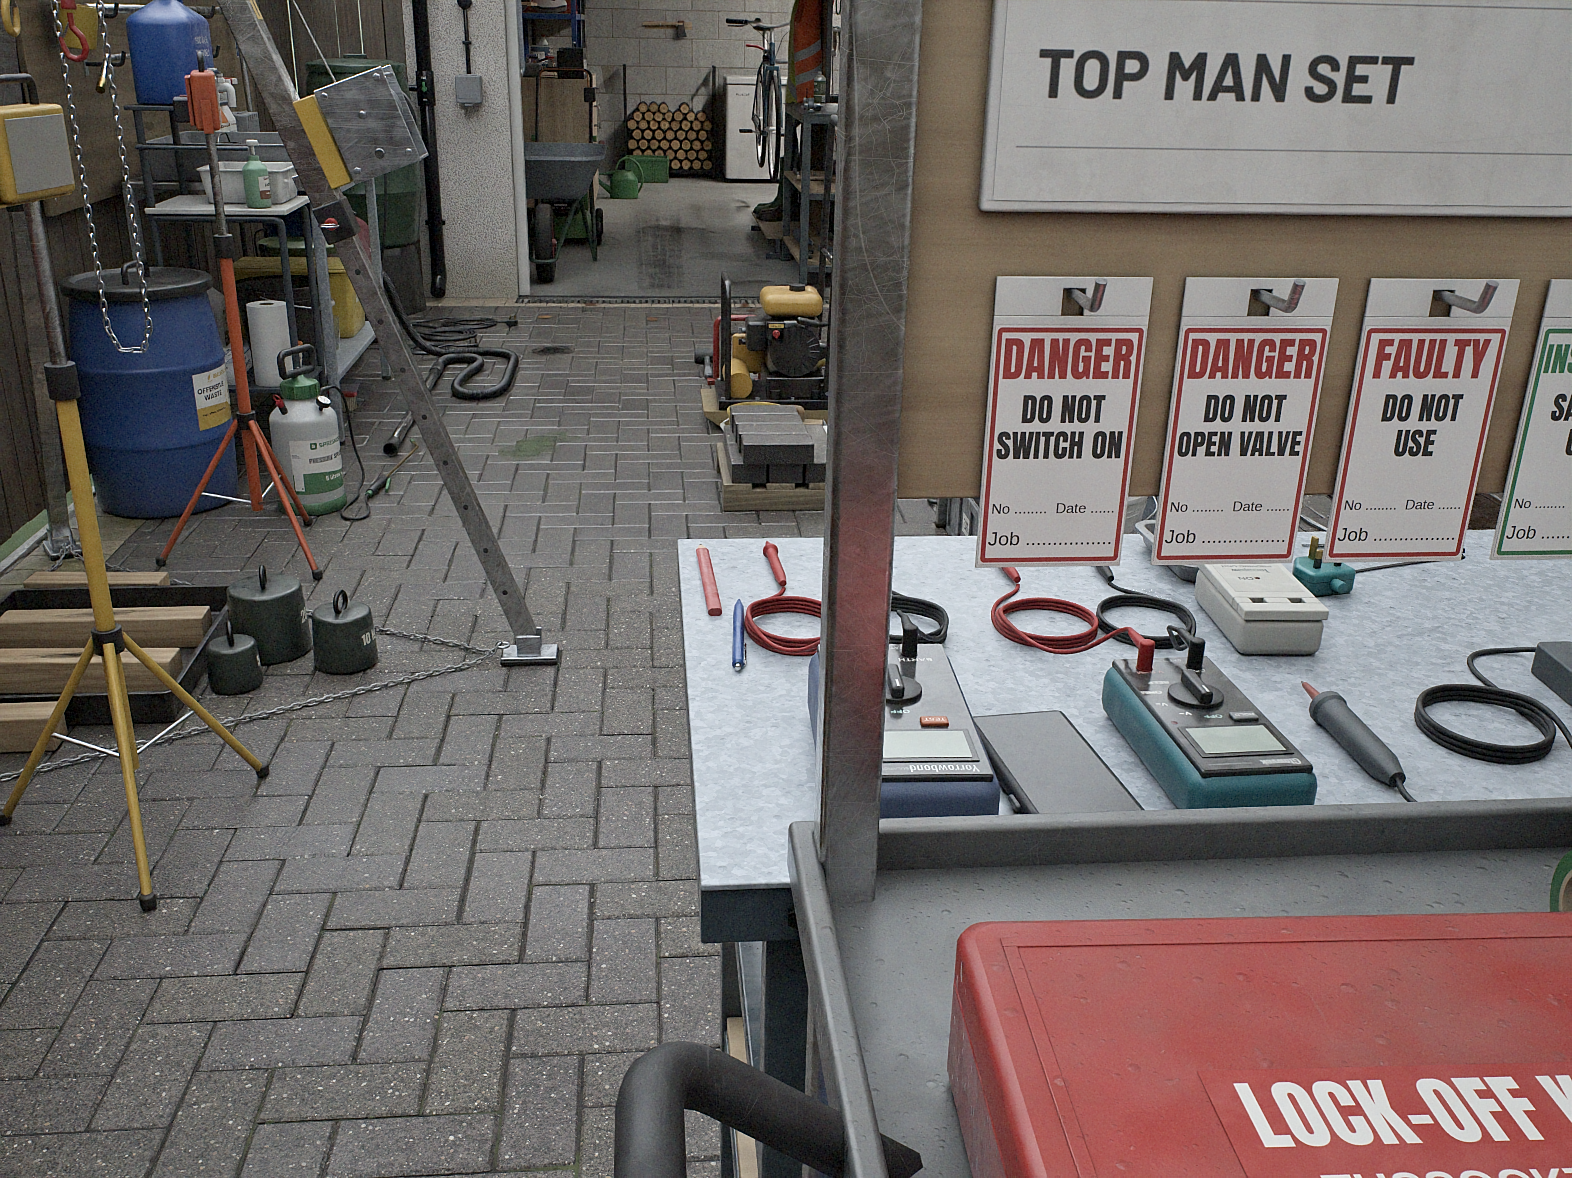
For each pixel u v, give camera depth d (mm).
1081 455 643
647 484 4157
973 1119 535
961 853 741
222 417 3827
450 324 6215
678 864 2289
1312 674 1121
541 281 7311
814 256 7376
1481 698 1077
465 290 6837
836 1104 555
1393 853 767
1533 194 615
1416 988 539
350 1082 1807
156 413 3671
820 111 7116
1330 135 597
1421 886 738
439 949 2068
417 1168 1675
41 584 3169
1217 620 1195
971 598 1255
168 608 3035
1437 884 740
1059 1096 479
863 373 610
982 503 648
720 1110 519
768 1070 928
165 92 3749
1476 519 4025
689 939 2103
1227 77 584
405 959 2044
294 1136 1720
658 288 7192
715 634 1170
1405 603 1266
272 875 2240
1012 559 659
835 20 12077
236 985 1982
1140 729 966
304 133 2551
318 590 3342
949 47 575
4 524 3444
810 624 1193
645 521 3852
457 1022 1921
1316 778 893
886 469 627
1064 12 568
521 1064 1847
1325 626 1213
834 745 678
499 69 6475
